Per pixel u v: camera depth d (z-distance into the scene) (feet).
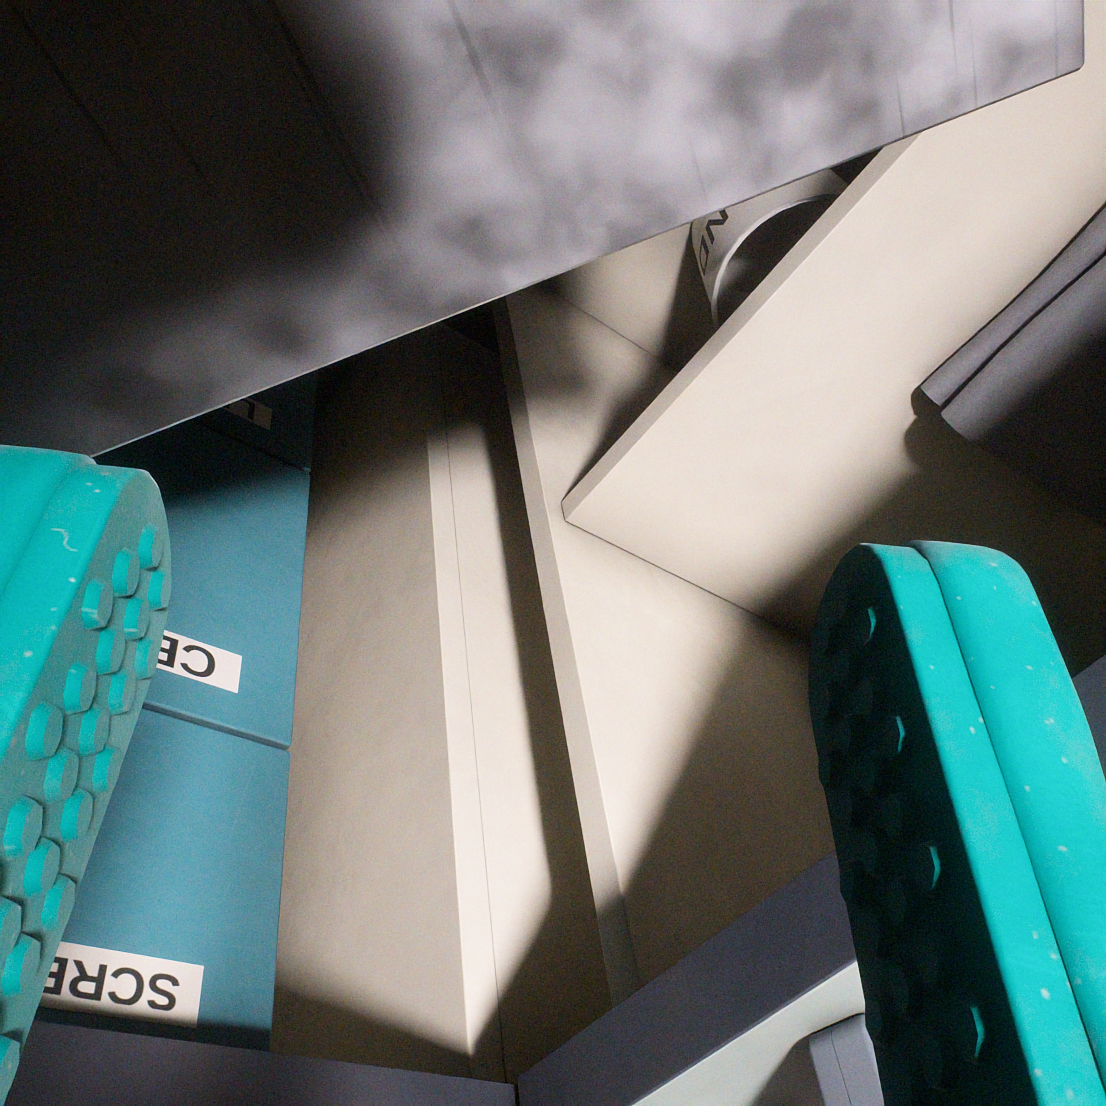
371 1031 1.648
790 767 1.967
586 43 0.856
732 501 2.086
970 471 2.143
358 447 2.883
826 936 0.942
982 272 1.826
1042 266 1.839
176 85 0.825
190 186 0.878
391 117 0.869
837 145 0.951
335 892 1.934
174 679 1.458
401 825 1.836
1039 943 0.165
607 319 3.012
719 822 1.693
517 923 1.645
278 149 0.870
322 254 0.937
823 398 1.952
